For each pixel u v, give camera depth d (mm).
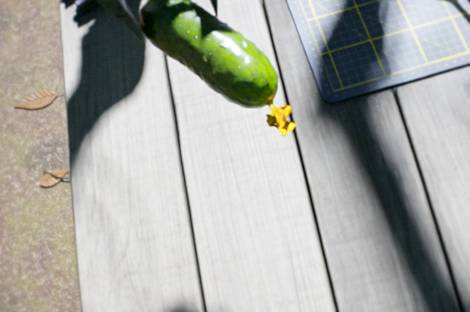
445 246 631
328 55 731
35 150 1627
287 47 747
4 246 1532
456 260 622
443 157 667
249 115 718
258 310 630
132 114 739
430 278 619
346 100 709
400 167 669
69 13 813
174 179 699
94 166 719
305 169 686
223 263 655
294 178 681
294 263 644
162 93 745
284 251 651
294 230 658
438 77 705
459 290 612
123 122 737
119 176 710
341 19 748
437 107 691
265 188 681
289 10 767
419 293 615
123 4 503
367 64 719
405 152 675
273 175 686
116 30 791
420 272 623
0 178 1609
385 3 749
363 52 726
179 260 662
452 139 673
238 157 700
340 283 630
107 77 765
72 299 1455
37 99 1685
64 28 804
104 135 733
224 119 720
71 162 725
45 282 1481
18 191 1587
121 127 735
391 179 665
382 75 711
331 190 670
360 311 616
